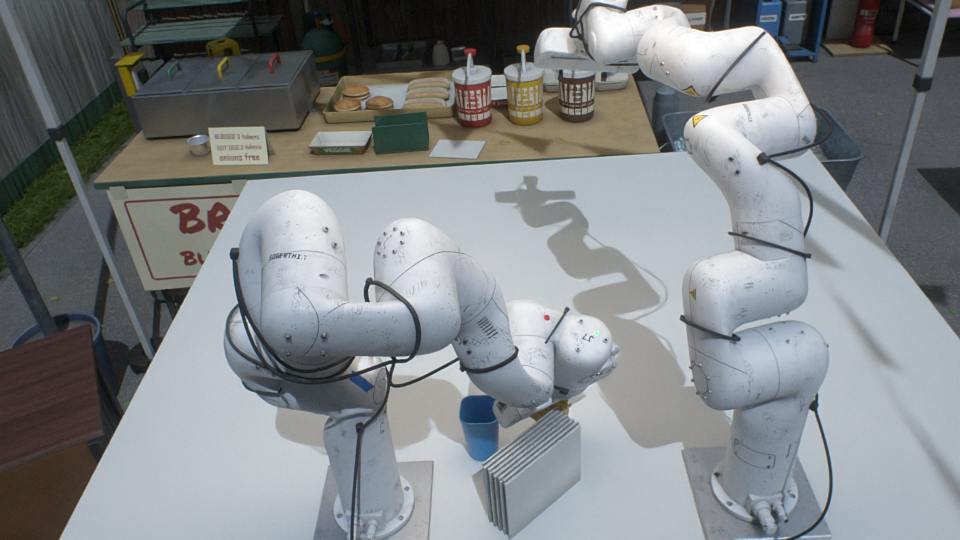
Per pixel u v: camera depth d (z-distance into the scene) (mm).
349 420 989
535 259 1707
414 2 5169
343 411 981
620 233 1767
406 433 1306
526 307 987
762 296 917
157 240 2522
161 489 1244
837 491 1136
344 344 724
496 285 873
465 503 1175
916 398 1275
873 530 1076
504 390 914
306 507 1192
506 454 1093
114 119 4939
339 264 745
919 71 2100
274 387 994
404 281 744
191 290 1715
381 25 5264
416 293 734
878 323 1438
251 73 2633
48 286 3356
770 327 967
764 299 919
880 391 1295
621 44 1216
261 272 746
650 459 1217
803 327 967
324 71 4758
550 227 1813
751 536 1075
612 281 1617
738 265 923
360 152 2411
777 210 910
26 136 4152
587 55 1380
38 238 3710
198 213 2453
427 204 1950
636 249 1708
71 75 4596
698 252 1679
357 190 2043
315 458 1275
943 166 3597
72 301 3243
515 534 1119
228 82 2577
